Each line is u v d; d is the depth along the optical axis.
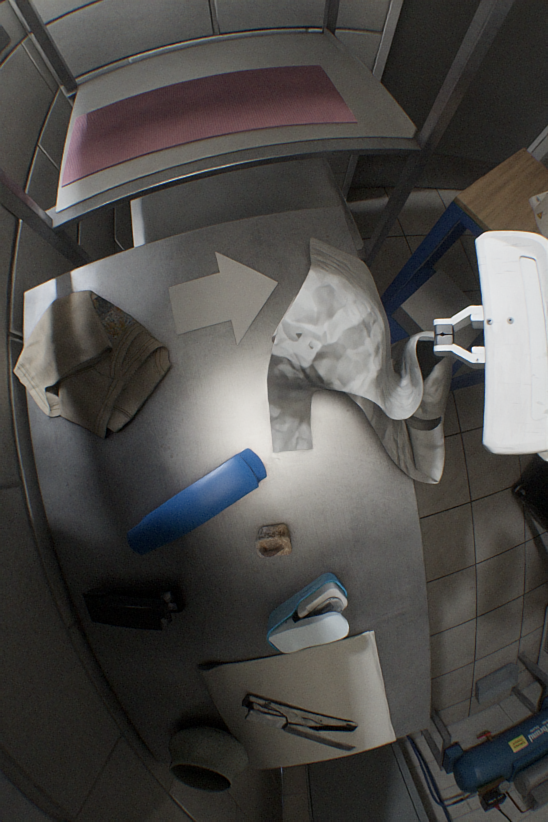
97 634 0.382
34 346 0.382
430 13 0.322
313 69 0.370
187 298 0.397
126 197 0.368
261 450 0.392
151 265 0.400
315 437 0.392
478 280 1.277
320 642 0.305
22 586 0.310
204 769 0.342
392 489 0.390
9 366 0.379
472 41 0.144
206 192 0.752
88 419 0.383
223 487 0.329
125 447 0.392
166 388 0.394
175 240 0.402
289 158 0.374
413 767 0.972
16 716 0.192
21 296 0.410
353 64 0.374
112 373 0.388
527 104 0.603
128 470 0.391
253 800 0.659
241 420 0.393
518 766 0.558
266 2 0.312
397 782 0.676
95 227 0.702
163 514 0.329
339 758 0.888
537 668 1.026
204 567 0.386
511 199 0.447
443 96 0.256
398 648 0.381
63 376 0.361
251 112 0.364
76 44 0.294
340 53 0.376
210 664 0.381
